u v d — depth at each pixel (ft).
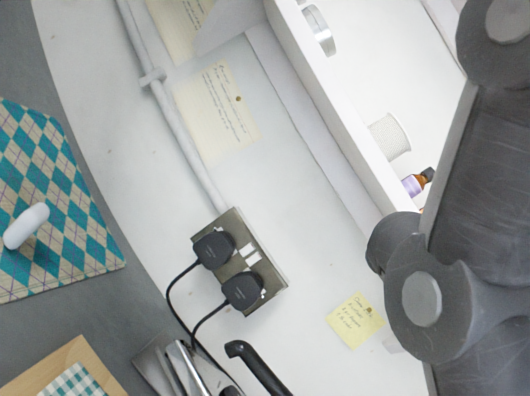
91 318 0.876
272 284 1.656
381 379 2.037
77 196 1.086
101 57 1.270
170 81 1.479
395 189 1.412
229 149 1.645
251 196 1.716
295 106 1.734
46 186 0.881
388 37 2.002
